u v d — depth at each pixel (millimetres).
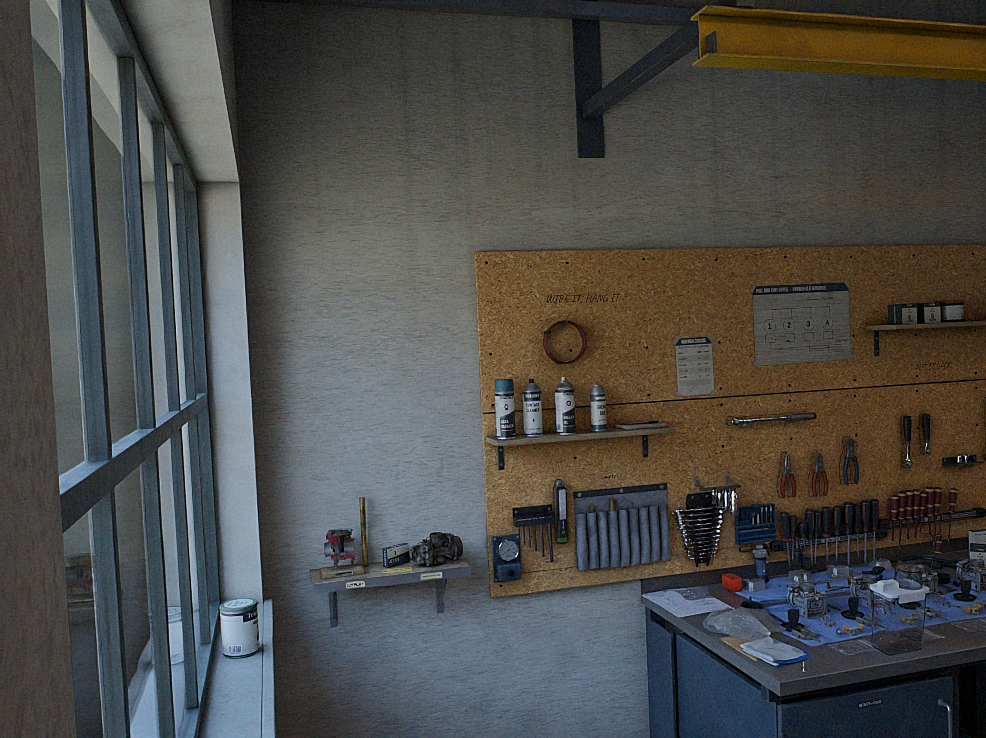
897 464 3357
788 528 3187
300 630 2797
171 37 1341
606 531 3002
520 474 2946
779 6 3207
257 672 2010
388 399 2854
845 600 2916
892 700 2408
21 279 201
